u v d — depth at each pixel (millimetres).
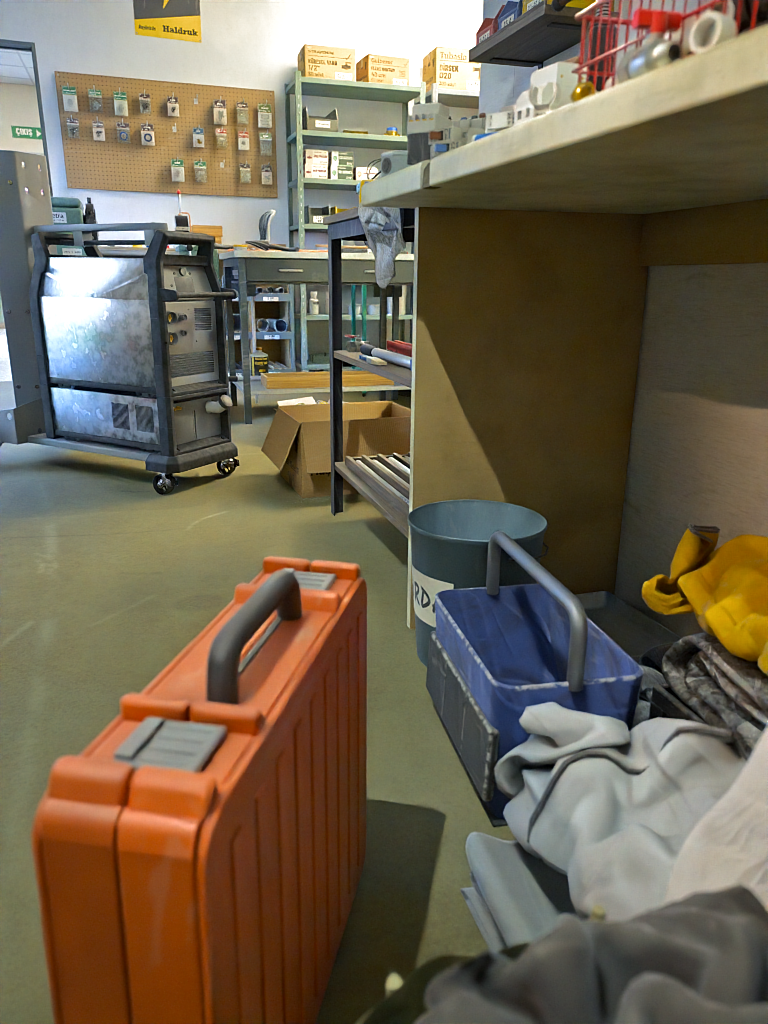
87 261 2675
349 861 891
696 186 1117
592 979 409
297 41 5386
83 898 504
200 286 2722
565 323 1600
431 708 1382
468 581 1404
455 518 1624
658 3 1552
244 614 639
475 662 1103
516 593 1360
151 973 511
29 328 2970
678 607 1121
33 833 500
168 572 2003
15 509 2526
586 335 1622
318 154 5300
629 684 1054
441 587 1431
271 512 2520
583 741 870
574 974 402
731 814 596
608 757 848
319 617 767
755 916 437
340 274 2317
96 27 5023
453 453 1605
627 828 768
